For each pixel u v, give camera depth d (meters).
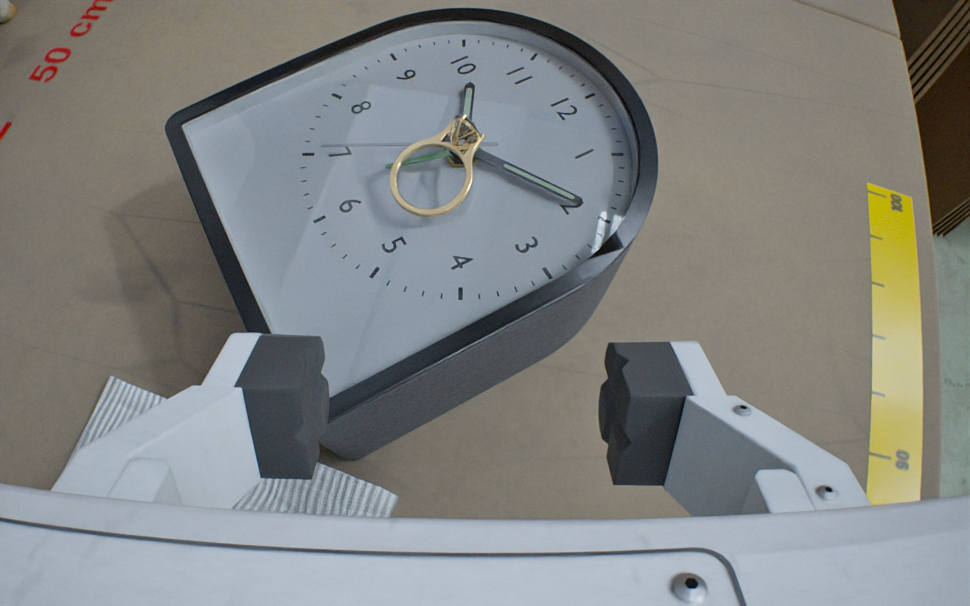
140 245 0.206
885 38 0.258
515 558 0.055
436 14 0.181
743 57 0.247
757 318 0.197
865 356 0.192
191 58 0.243
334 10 0.254
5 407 0.181
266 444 0.096
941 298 1.211
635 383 0.094
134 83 0.238
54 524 0.055
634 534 0.058
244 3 0.257
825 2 0.266
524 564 0.054
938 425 0.182
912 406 0.184
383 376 0.136
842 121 0.234
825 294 0.201
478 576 0.053
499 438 0.181
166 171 0.219
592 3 0.257
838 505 0.069
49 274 0.201
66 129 0.228
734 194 0.217
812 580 0.052
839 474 0.074
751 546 0.056
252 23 0.251
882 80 0.246
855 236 0.211
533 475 0.177
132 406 0.173
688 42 0.249
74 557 0.052
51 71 0.242
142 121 0.229
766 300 0.200
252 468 0.097
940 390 0.187
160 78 0.238
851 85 0.243
